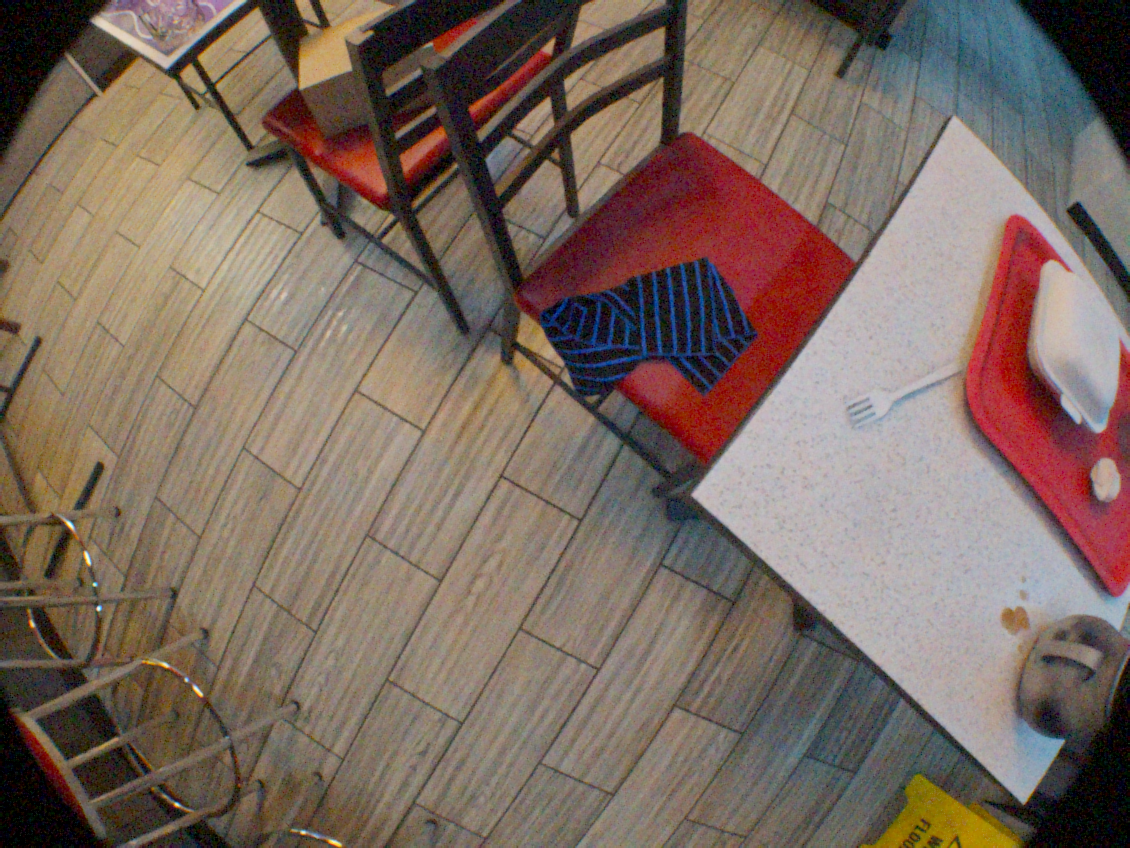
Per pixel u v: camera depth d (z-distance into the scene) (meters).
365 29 0.382
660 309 0.697
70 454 1.129
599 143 1.291
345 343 1.192
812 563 0.394
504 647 1.091
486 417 1.170
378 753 1.040
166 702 1.030
